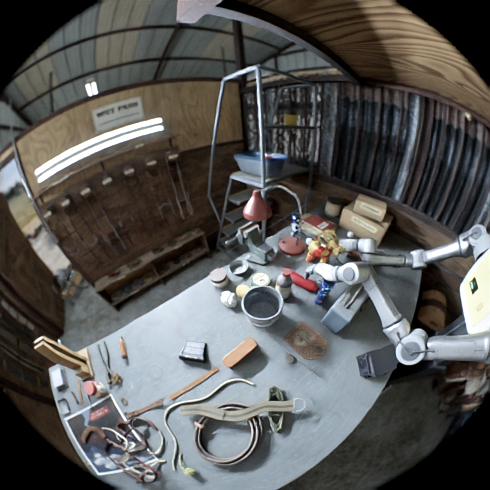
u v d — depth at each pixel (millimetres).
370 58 310
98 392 310
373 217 935
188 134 1435
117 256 1526
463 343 120
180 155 1504
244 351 526
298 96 1129
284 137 1519
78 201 1001
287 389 426
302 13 137
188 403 386
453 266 663
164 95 1048
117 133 932
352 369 436
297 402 379
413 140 658
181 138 1414
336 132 1115
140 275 1834
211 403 394
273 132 1578
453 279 673
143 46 1374
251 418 329
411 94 454
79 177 934
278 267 895
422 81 253
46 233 3728
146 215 1579
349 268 473
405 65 215
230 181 1280
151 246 1783
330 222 1172
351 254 852
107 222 1308
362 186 1202
